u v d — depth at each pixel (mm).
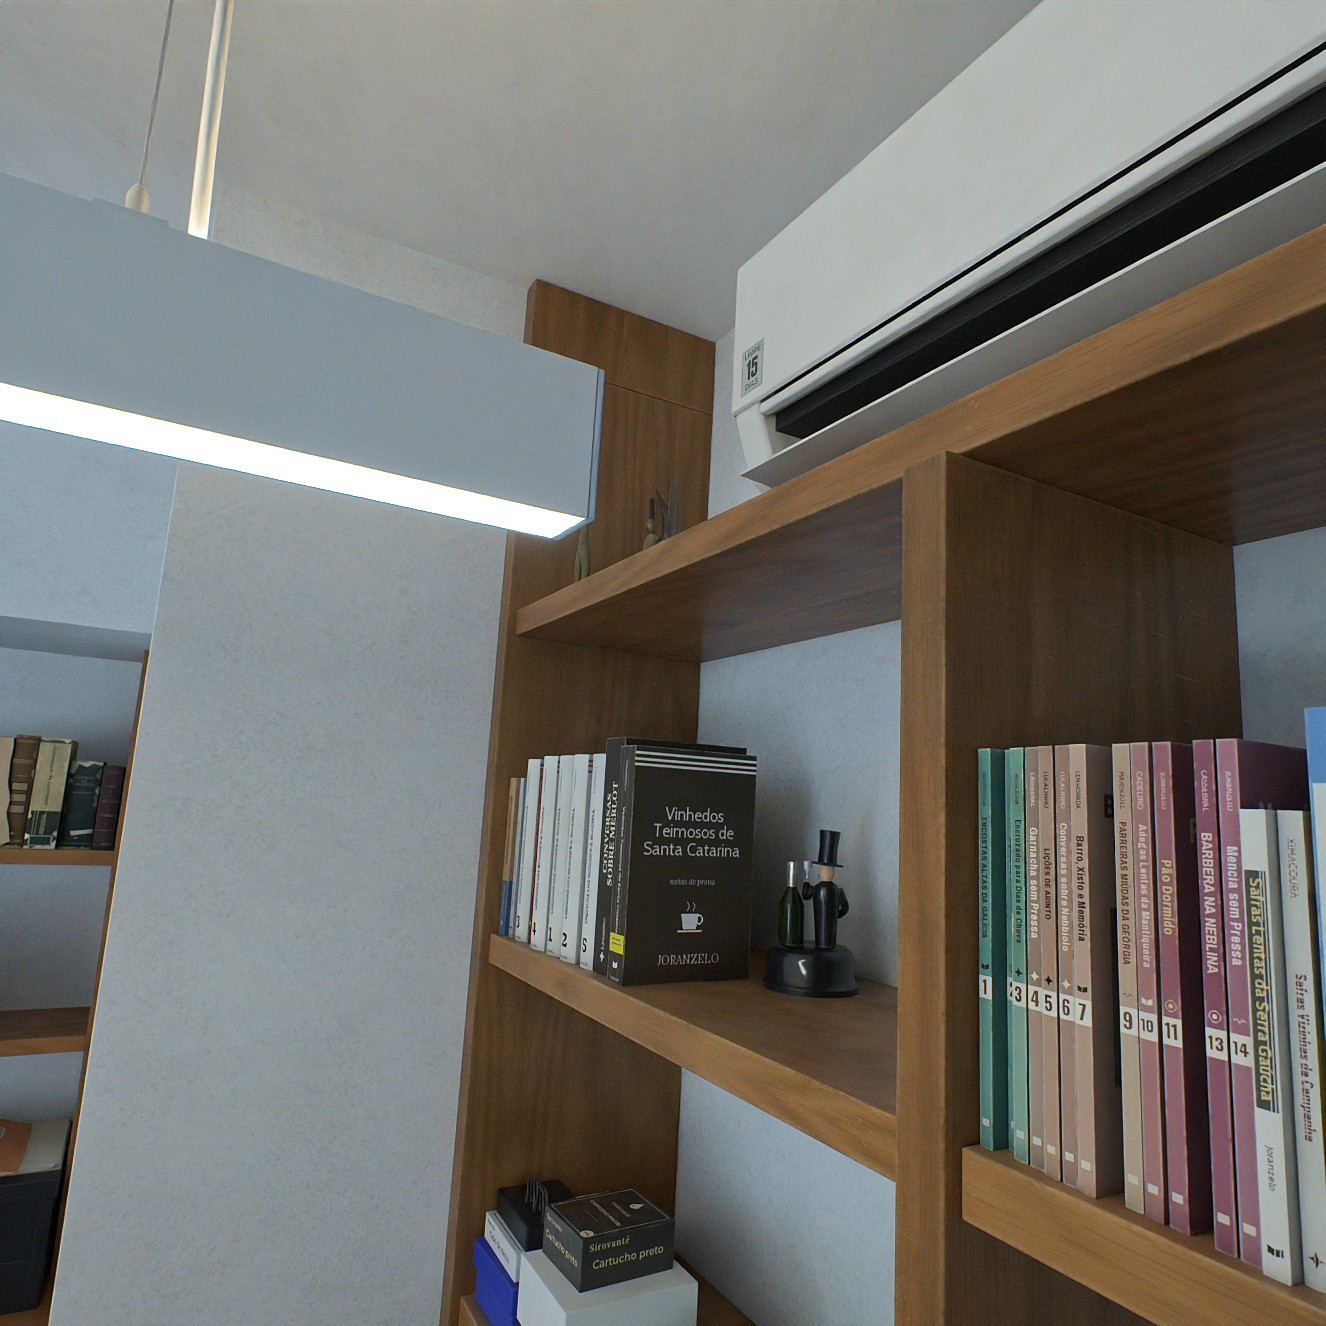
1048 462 530
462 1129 1078
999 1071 466
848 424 759
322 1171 1023
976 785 499
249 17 857
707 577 831
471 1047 1088
